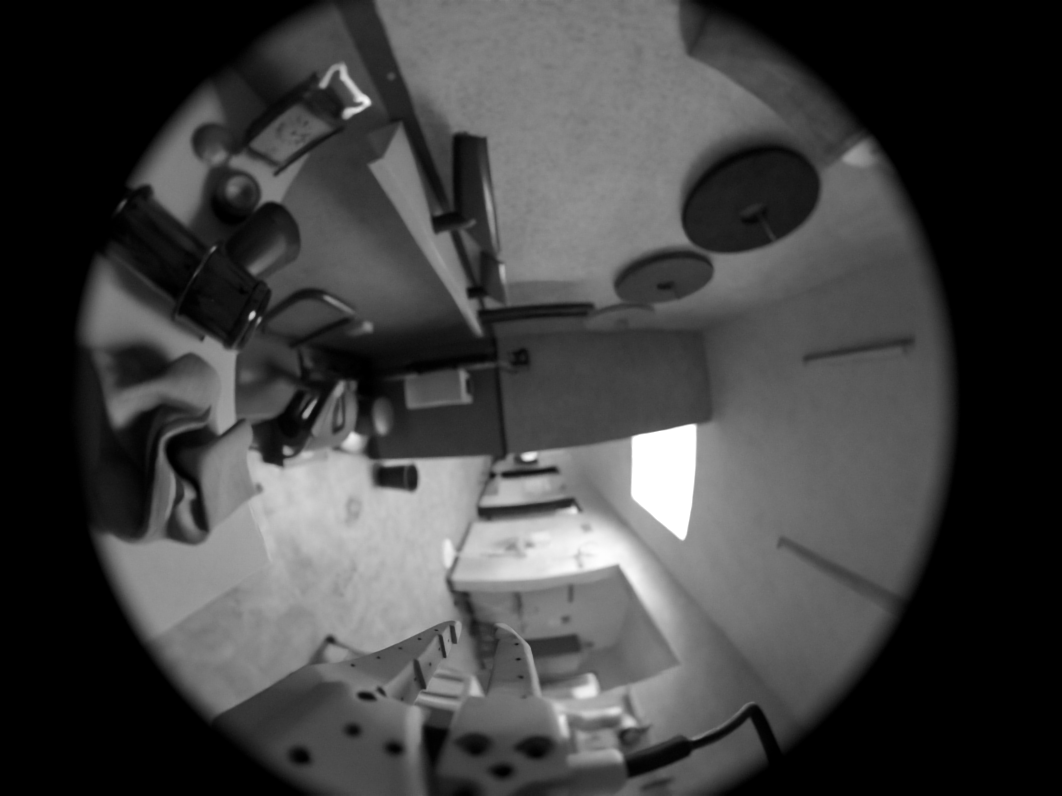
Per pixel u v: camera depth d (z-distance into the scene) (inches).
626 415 56.45
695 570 53.00
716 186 7.74
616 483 142.49
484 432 57.13
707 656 22.15
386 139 6.14
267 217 3.16
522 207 15.23
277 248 4.18
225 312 2.60
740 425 43.13
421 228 10.96
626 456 126.33
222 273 2.08
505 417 57.05
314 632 17.36
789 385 26.00
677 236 17.01
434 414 57.39
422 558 74.25
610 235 18.95
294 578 20.49
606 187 12.30
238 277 2.69
